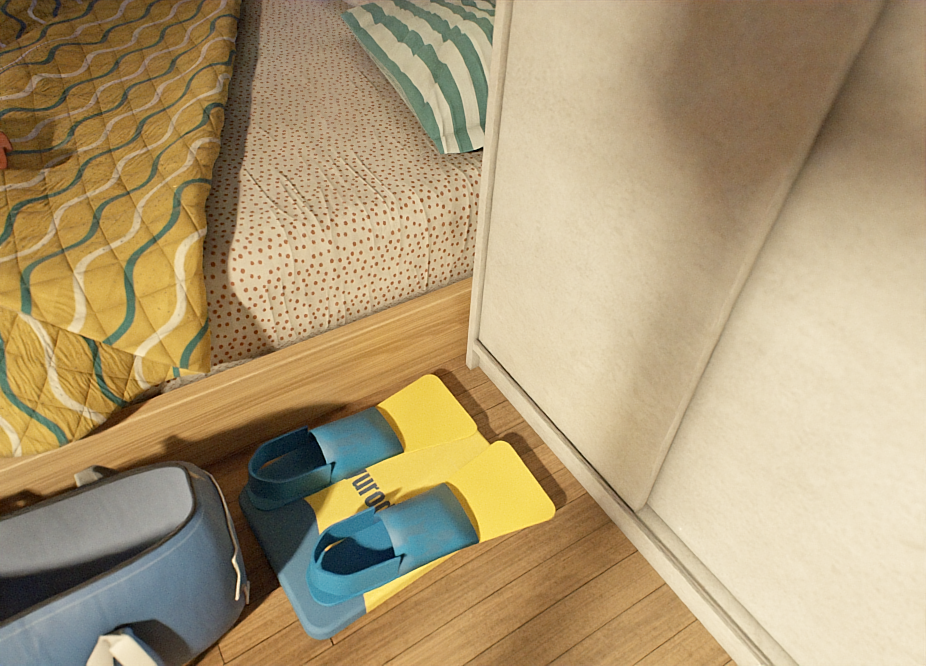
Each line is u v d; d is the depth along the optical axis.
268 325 1.071
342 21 1.591
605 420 0.991
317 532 1.030
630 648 0.959
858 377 0.660
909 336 0.609
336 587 0.932
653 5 0.679
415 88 1.196
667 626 0.983
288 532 1.030
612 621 0.983
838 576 0.771
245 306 1.024
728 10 0.615
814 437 0.726
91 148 1.092
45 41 1.319
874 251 0.607
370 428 1.118
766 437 0.780
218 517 0.844
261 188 1.092
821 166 0.619
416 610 0.982
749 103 0.625
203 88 1.212
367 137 1.224
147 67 1.299
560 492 1.127
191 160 1.043
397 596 0.996
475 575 1.021
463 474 1.102
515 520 1.047
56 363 0.892
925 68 0.534
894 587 0.717
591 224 0.863
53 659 0.763
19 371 0.874
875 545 0.716
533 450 1.185
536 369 1.112
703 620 0.982
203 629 0.859
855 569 0.748
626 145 0.766
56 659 0.764
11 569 0.951
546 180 0.912
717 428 0.839
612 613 0.991
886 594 0.729
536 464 1.164
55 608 0.764
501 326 1.165
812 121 0.585
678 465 0.929
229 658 0.936
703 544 0.947
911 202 0.570
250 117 1.256
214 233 1.004
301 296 1.070
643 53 0.706
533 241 0.989
